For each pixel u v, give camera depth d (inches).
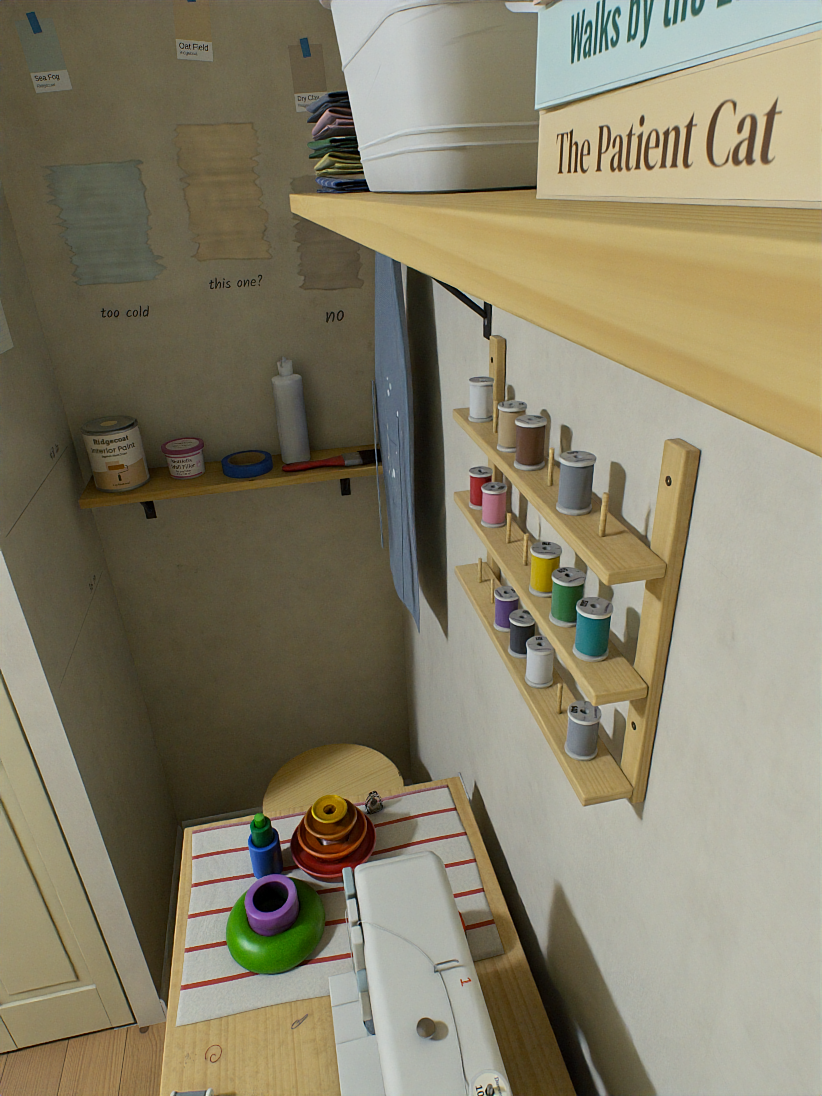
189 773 75.42
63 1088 58.15
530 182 14.86
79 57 46.56
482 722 43.80
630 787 22.52
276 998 34.71
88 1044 61.08
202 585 65.73
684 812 20.51
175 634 67.48
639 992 25.42
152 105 48.52
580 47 6.93
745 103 4.80
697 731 19.23
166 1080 31.74
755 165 4.77
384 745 79.27
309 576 67.60
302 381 59.10
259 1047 32.79
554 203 7.07
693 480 17.64
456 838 42.68
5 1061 60.16
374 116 17.10
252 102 49.61
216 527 63.41
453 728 53.29
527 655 26.88
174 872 72.52
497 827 43.54
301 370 58.68
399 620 72.02
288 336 57.24
